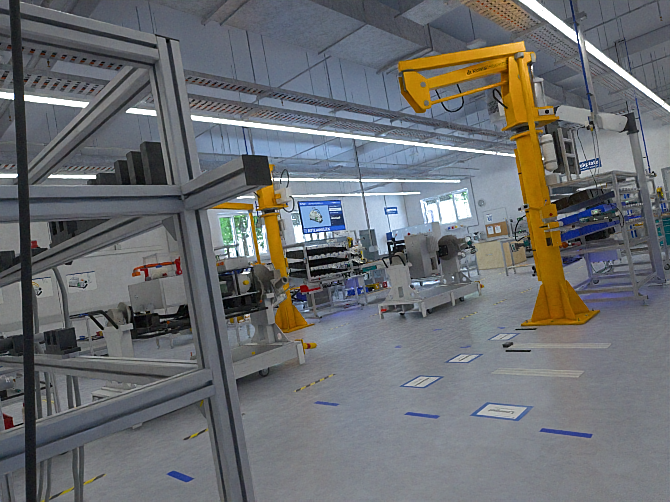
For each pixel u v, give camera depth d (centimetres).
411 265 728.5
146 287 438.7
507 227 1674.0
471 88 863.0
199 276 70.4
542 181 490.1
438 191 1904.5
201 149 1194.8
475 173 1788.5
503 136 1149.0
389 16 592.6
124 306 420.7
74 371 112.6
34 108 718.7
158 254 871.2
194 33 639.8
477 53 490.9
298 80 862.2
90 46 63.9
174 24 609.7
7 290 949.6
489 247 1446.0
